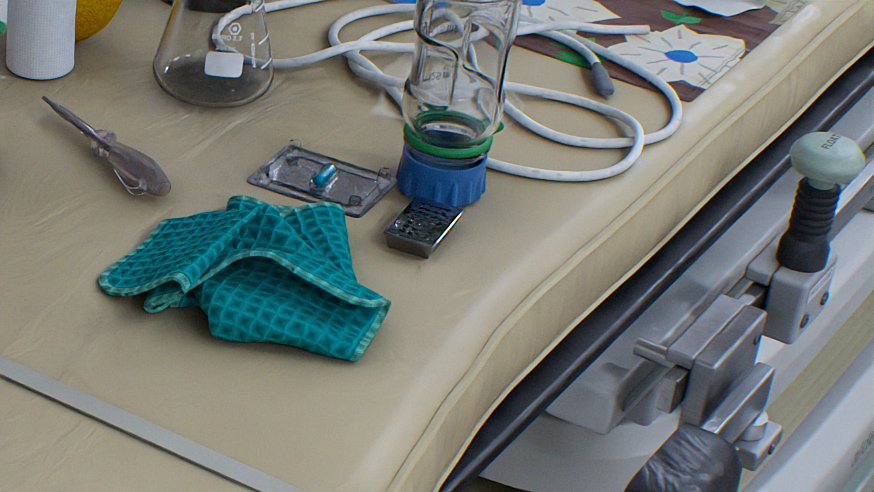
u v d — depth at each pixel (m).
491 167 1.490
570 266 1.418
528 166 1.498
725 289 1.627
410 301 1.357
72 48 1.561
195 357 1.297
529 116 1.555
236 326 1.300
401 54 1.620
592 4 1.703
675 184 1.532
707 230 1.593
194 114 1.532
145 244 1.386
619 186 1.487
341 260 1.359
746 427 1.485
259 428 1.244
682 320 1.576
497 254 1.406
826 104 1.760
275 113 1.540
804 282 1.539
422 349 1.315
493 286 1.377
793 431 2.032
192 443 1.225
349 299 1.299
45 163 1.468
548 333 1.423
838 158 1.501
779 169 1.675
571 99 1.569
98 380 1.273
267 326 1.297
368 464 1.224
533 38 1.651
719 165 1.601
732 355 1.475
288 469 1.214
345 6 1.679
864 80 1.798
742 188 1.645
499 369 1.360
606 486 1.733
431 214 1.418
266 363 1.295
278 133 1.517
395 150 1.506
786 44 1.675
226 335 1.303
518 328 1.374
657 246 1.542
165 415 1.249
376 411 1.262
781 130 1.690
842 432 2.065
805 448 2.015
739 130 1.609
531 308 1.390
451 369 1.306
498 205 1.456
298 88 1.570
